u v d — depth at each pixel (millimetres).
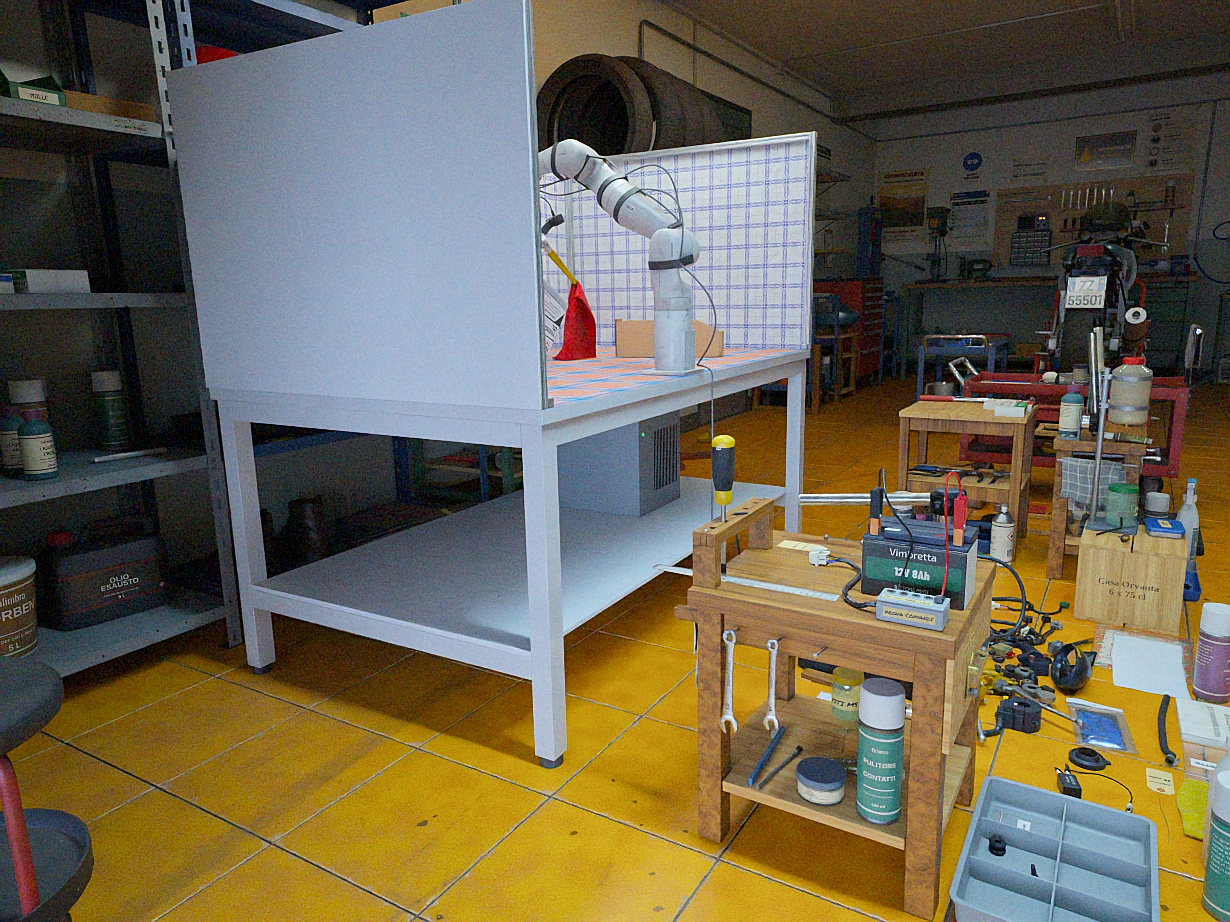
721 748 1363
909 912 1238
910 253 8449
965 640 1211
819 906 1255
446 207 1477
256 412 1873
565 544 2257
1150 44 5986
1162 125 7228
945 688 1151
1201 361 7379
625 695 1904
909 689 1854
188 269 2028
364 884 1322
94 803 1557
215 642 2254
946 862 1346
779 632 1277
